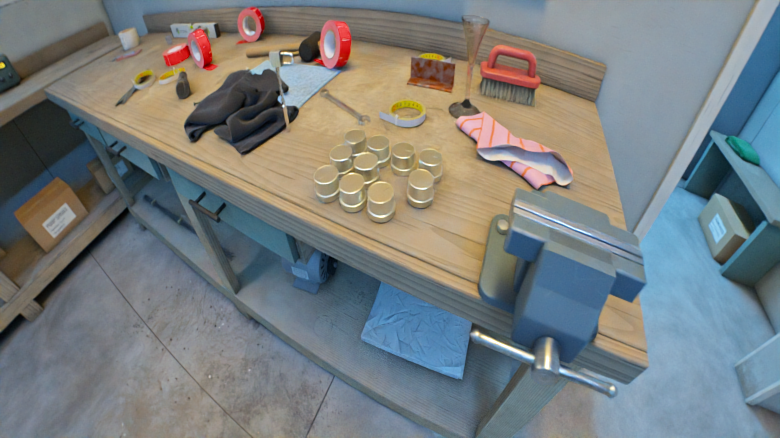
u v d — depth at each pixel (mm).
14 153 1252
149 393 1041
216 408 1039
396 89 699
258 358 1187
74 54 1400
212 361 1160
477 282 370
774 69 1318
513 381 594
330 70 772
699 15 495
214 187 536
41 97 1041
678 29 532
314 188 478
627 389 1055
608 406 1022
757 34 440
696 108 590
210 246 990
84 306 1274
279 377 1142
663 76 599
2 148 1189
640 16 563
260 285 1205
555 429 994
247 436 987
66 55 1400
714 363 1070
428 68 709
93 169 1513
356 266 440
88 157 1689
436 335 1049
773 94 1340
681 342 1156
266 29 1074
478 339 268
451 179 491
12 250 1280
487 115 579
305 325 1101
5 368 1010
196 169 536
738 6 444
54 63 1333
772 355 868
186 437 956
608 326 319
